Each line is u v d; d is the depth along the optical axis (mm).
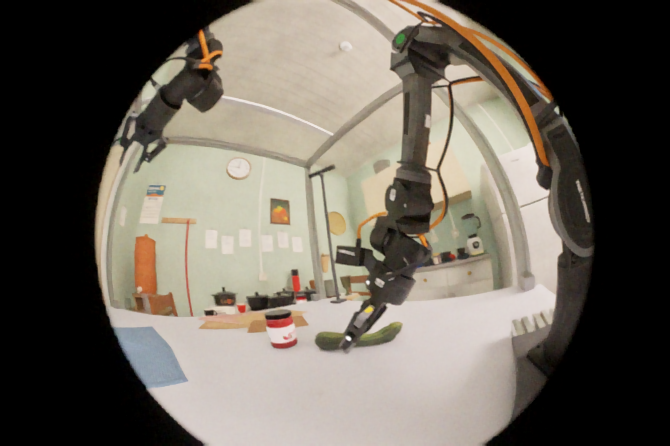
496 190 616
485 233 1105
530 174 391
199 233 977
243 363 172
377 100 555
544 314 51
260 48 386
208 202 1079
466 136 1148
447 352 151
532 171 372
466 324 204
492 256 1036
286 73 724
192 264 875
